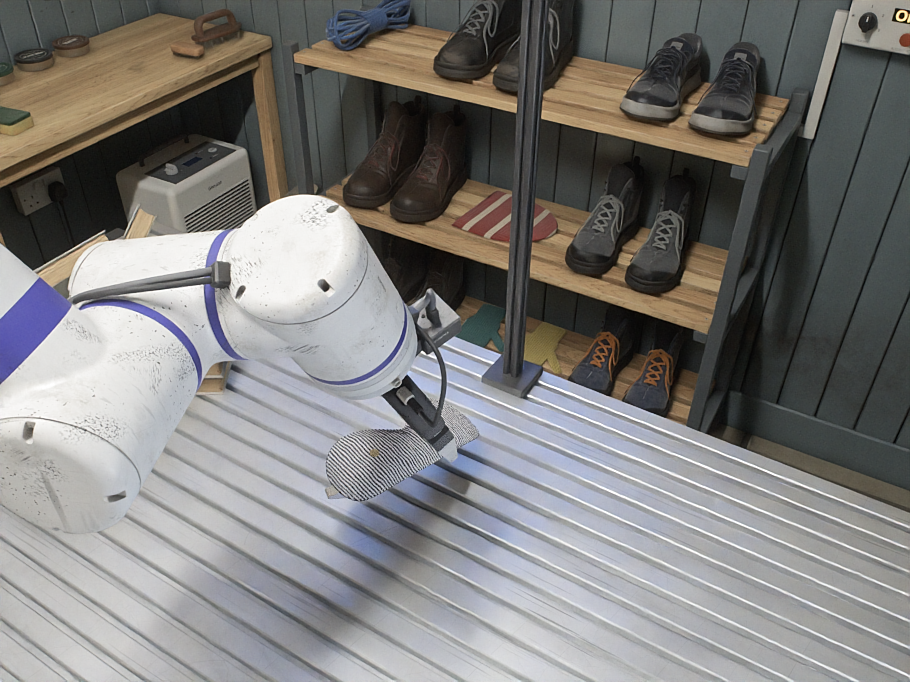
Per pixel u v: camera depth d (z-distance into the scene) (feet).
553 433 3.314
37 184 7.551
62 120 6.217
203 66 7.112
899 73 5.276
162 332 1.839
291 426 3.336
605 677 2.499
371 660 2.540
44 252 8.014
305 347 1.972
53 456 1.571
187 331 1.901
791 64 5.578
